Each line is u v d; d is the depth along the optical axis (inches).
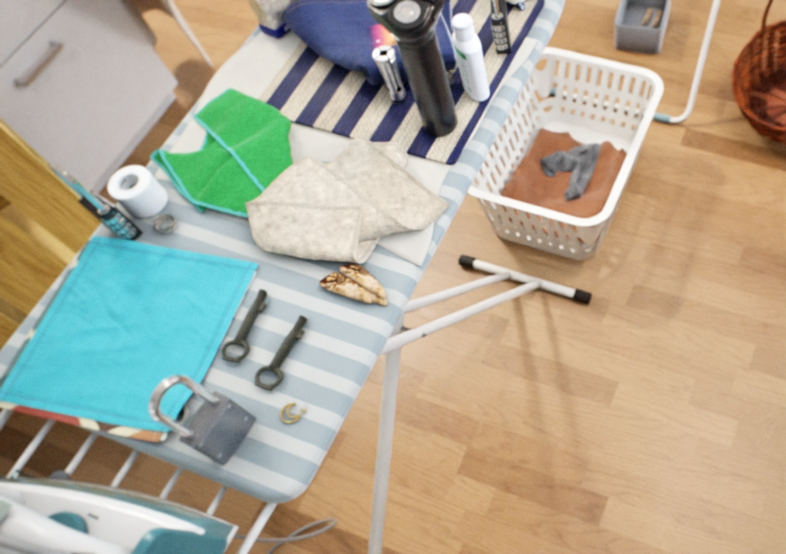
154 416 20.72
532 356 64.70
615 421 61.50
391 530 58.33
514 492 59.19
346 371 25.74
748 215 70.34
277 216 27.60
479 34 32.89
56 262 44.65
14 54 61.43
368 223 27.72
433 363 64.91
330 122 30.94
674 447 60.19
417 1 24.61
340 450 61.64
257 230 27.66
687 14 83.46
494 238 70.72
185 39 86.11
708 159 73.73
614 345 64.76
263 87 32.35
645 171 73.46
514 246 70.17
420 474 60.31
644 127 64.85
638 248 69.30
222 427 23.35
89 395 25.71
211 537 22.13
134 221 29.32
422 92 27.82
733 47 80.69
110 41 69.51
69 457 62.68
